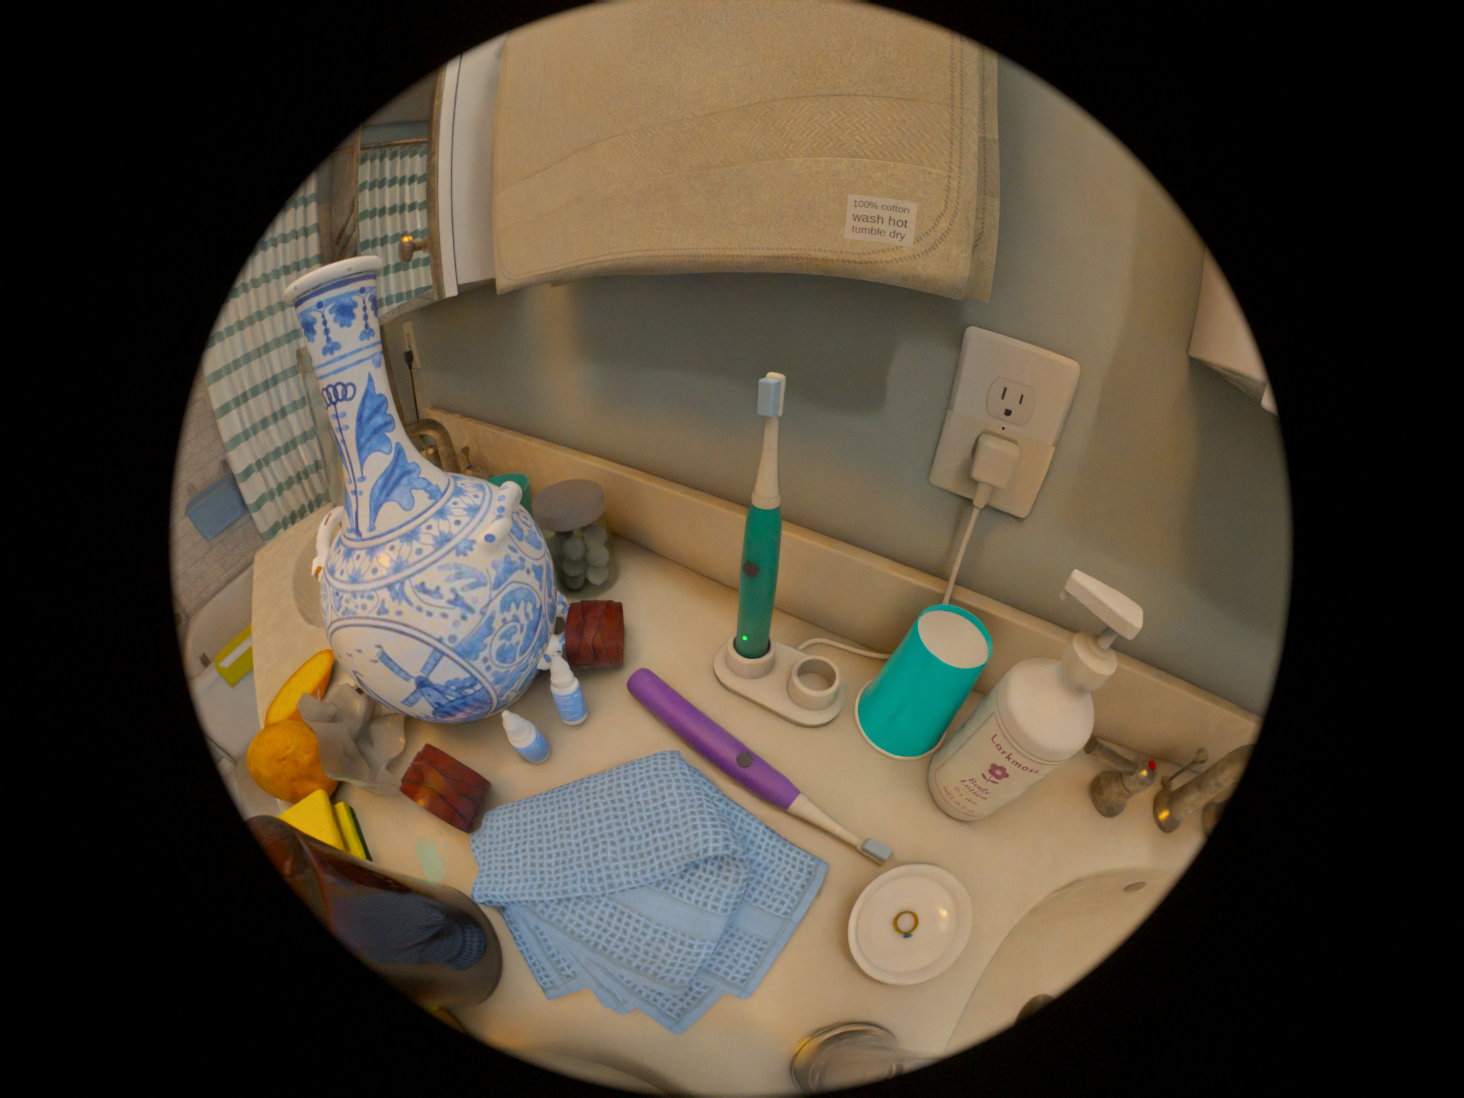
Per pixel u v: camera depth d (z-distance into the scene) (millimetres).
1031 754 161
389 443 185
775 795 240
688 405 364
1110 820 186
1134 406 158
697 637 381
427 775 188
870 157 114
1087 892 171
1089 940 152
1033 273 159
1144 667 211
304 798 149
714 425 361
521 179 207
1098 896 166
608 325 361
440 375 646
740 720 310
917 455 273
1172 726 195
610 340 370
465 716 234
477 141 216
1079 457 200
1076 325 160
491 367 519
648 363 362
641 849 191
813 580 366
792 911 179
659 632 384
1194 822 137
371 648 172
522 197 218
